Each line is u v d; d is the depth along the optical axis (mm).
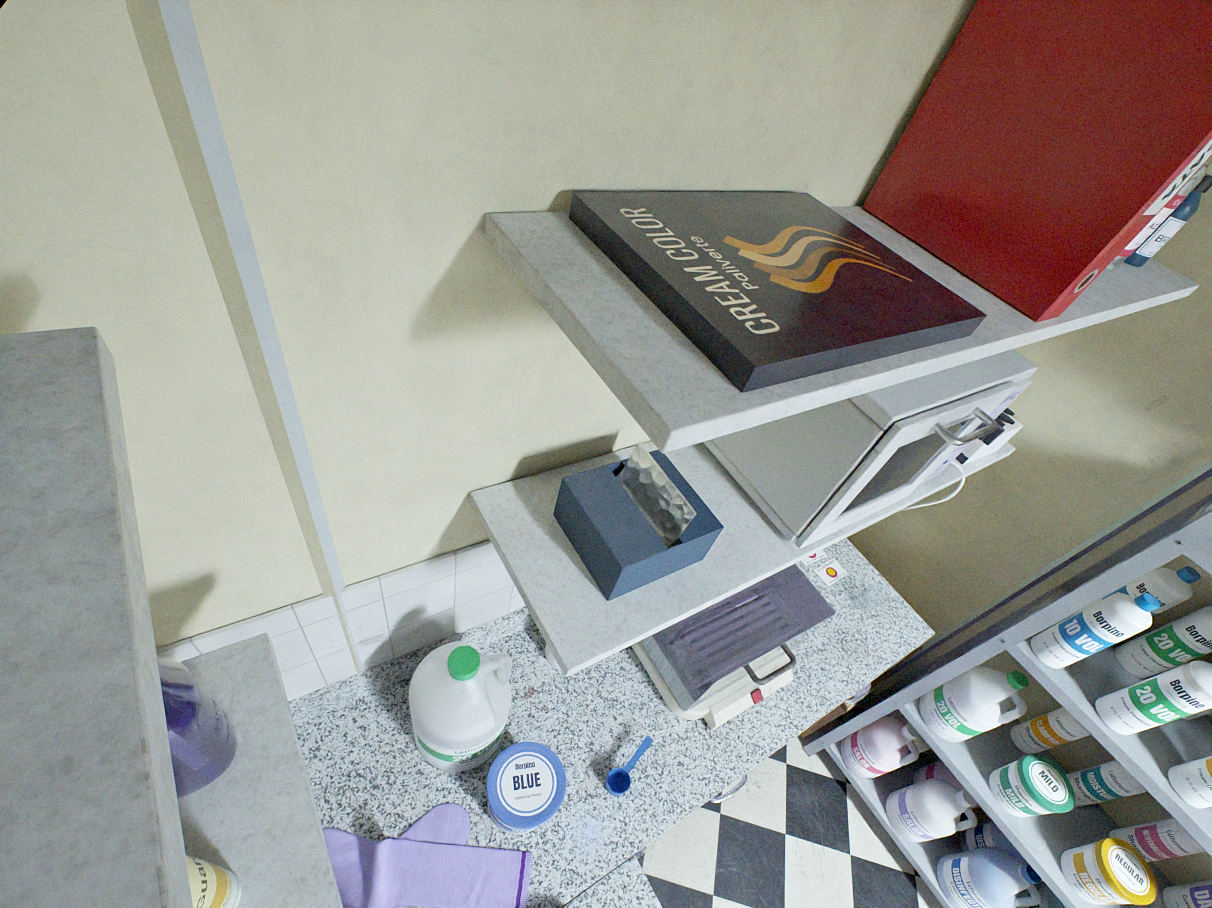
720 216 494
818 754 2044
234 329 410
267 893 385
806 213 553
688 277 400
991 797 1485
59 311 348
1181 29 426
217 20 290
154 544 517
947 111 576
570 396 676
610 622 633
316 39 316
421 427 585
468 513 748
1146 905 1387
